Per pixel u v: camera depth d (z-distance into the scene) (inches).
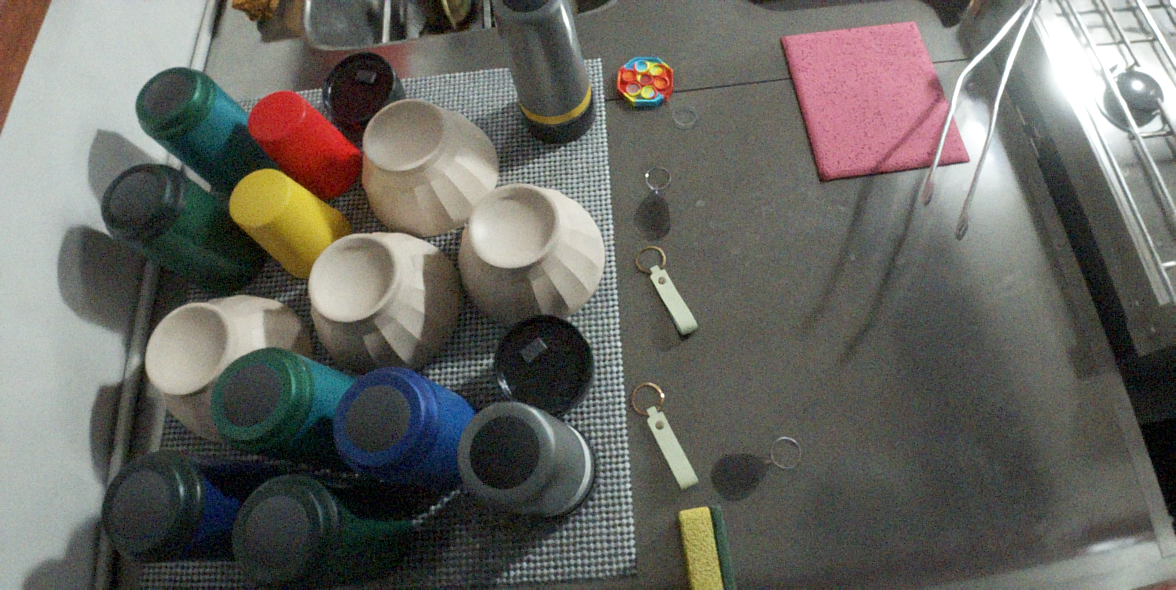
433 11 39.27
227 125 24.82
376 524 19.47
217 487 18.60
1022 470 21.90
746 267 25.67
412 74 30.60
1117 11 29.14
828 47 29.87
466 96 29.76
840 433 22.84
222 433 18.04
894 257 25.51
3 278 19.72
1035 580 20.40
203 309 22.40
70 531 20.78
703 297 25.25
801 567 21.09
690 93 29.29
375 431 17.83
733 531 21.69
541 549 21.67
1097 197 24.08
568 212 24.42
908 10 30.74
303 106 24.68
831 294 25.02
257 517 16.97
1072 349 23.56
